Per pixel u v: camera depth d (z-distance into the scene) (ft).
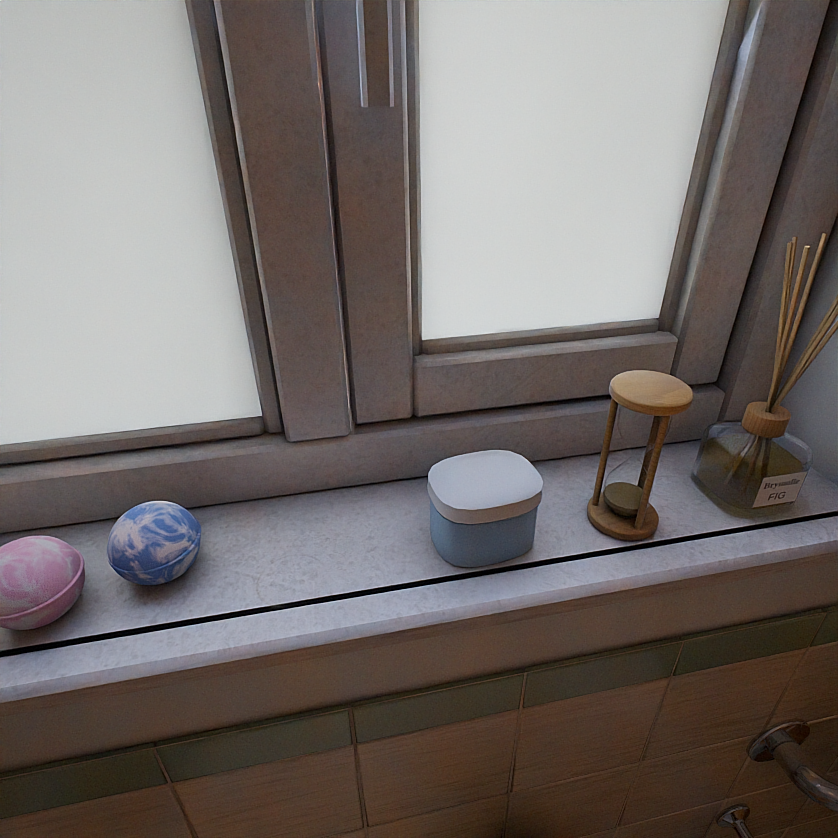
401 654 1.424
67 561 1.186
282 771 1.532
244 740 1.426
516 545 1.330
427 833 1.900
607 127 1.352
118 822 1.497
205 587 1.291
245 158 1.132
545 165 1.368
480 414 1.624
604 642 1.582
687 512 1.493
